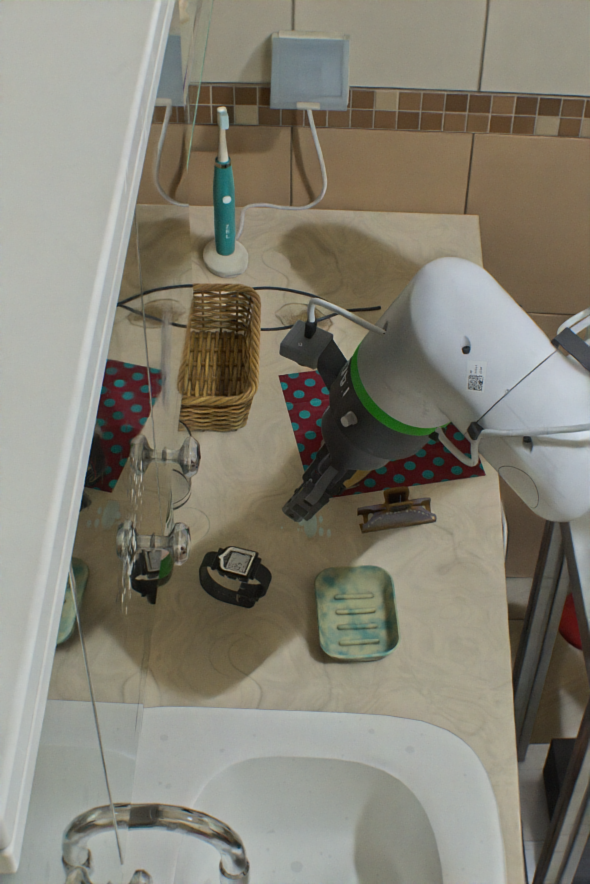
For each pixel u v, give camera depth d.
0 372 0.469
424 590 1.669
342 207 2.139
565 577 1.970
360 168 2.086
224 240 2.009
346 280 2.029
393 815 1.519
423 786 1.473
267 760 1.504
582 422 1.140
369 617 1.636
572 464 1.137
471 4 1.883
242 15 1.912
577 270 2.206
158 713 1.530
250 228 2.105
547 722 2.545
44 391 0.464
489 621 1.640
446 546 1.712
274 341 1.945
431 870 1.454
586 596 1.718
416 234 2.098
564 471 1.138
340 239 2.089
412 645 1.617
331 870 1.552
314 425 1.841
